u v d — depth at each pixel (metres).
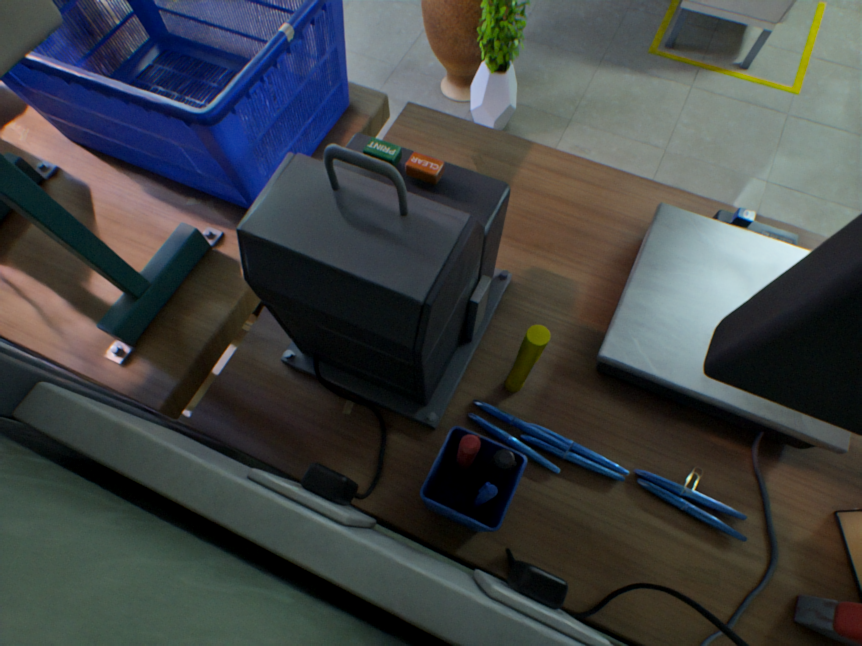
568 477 0.354
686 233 0.374
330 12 0.391
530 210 0.442
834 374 0.088
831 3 1.883
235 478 0.183
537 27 1.851
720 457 0.358
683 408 0.372
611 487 0.351
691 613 0.320
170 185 0.457
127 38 0.533
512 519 0.343
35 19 0.233
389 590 0.167
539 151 0.467
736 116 1.673
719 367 0.103
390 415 0.372
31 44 0.236
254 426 0.370
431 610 0.165
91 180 0.460
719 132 1.647
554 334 0.396
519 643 0.161
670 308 0.350
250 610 0.131
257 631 0.119
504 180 0.455
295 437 0.367
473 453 0.221
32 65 0.347
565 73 1.759
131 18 0.493
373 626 0.176
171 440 0.208
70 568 0.104
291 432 0.368
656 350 0.338
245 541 0.217
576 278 0.415
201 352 0.395
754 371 0.098
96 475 0.207
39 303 0.412
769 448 0.360
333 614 0.166
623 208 0.442
